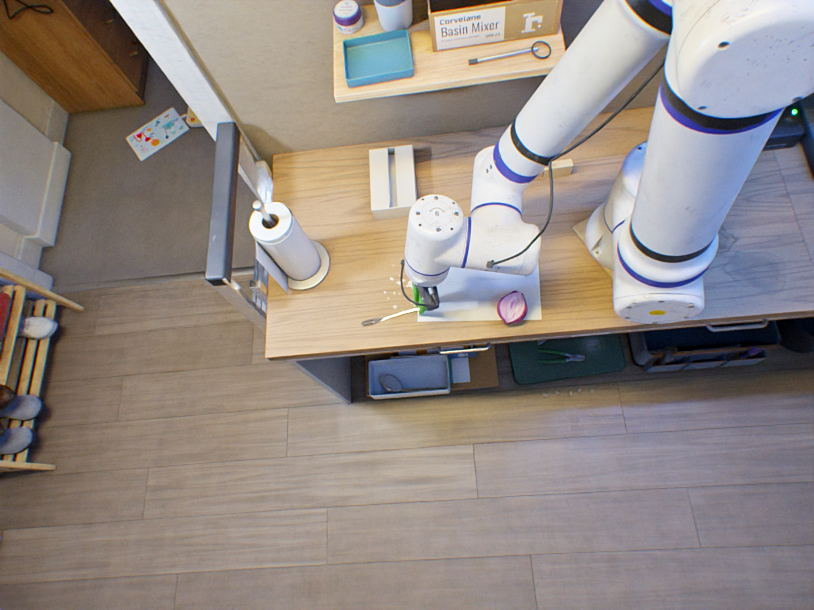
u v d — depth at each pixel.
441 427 2.053
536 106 0.847
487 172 1.018
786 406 1.932
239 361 2.248
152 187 2.610
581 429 1.989
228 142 1.322
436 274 1.061
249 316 1.431
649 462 1.923
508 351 2.121
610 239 1.217
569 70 0.764
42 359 2.216
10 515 2.145
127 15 1.084
